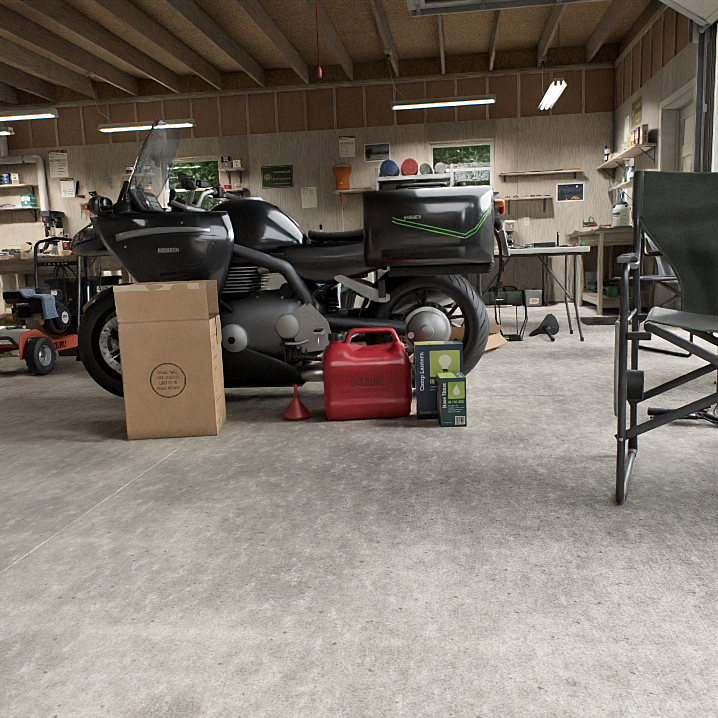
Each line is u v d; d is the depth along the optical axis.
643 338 1.767
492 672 1.152
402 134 9.206
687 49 6.016
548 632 1.266
